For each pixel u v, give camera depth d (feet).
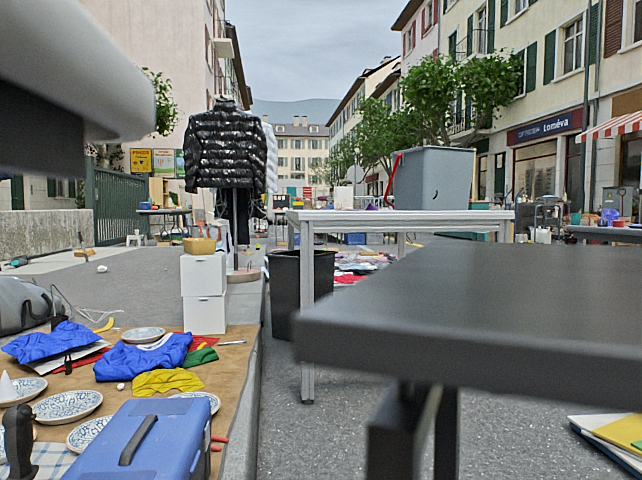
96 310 8.656
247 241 12.579
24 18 0.493
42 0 0.533
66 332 5.888
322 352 0.499
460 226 5.466
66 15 0.596
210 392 4.787
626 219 24.965
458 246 1.410
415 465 0.624
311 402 5.397
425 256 1.122
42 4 0.532
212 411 4.129
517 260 1.033
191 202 35.773
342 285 9.702
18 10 0.481
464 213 5.402
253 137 11.421
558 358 0.403
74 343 5.545
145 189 33.248
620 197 27.885
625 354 0.382
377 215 5.263
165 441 2.715
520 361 0.416
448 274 0.819
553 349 0.404
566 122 43.137
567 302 0.575
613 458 4.161
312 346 0.503
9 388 4.580
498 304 0.564
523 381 0.416
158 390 4.784
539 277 0.781
